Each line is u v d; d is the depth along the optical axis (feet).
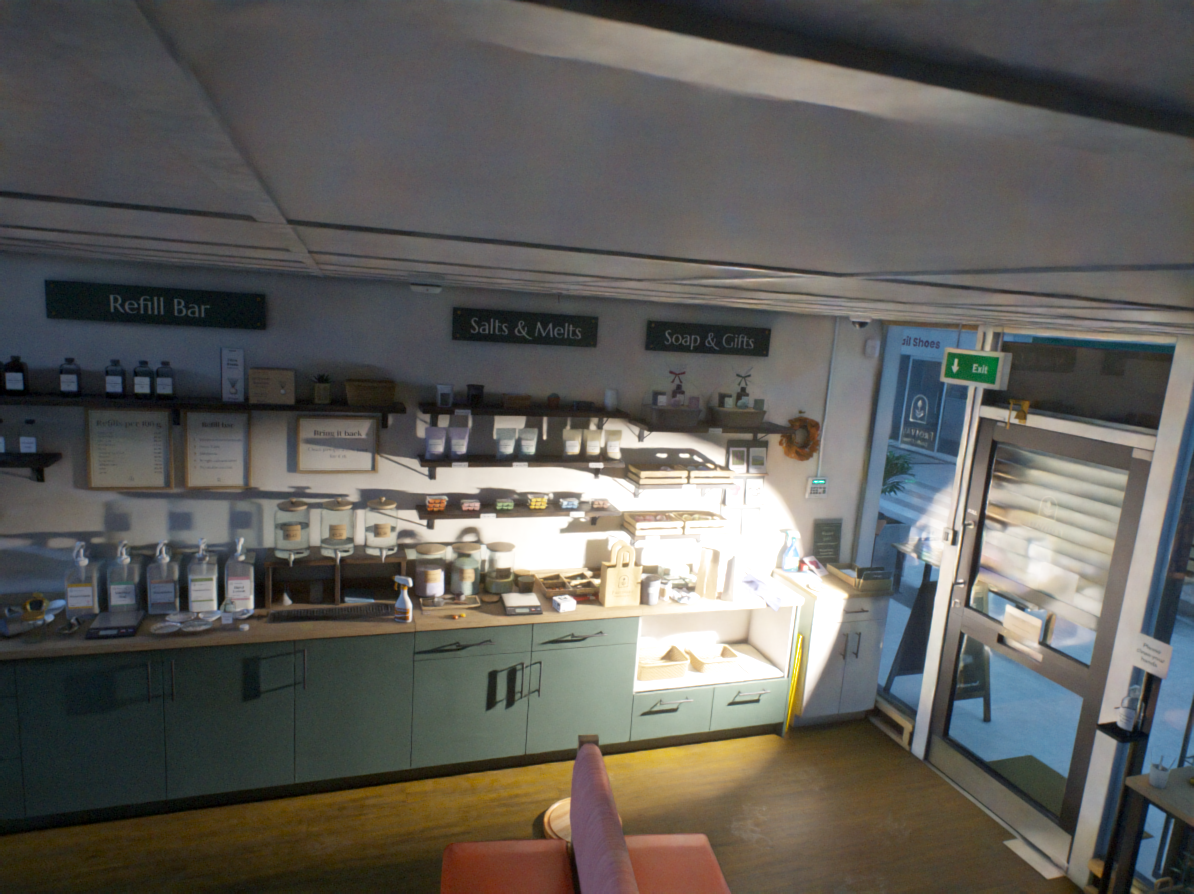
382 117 0.827
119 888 10.328
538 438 14.123
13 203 2.324
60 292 11.221
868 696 15.835
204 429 12.272
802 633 15.352
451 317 13.198
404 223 2.060
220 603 12.534
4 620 10.809
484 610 13.016
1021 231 1.356
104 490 11.962
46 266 11.201
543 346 13.817
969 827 12.884
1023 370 13.036
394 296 12.832
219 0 0.516
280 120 0.879
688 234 1.816
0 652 10.465
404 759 12.740
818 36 0.504
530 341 13.604
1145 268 1.762
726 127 0.763
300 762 12.181
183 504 12.412
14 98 0.864
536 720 13.393
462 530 13.999
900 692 17.495
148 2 0.529
